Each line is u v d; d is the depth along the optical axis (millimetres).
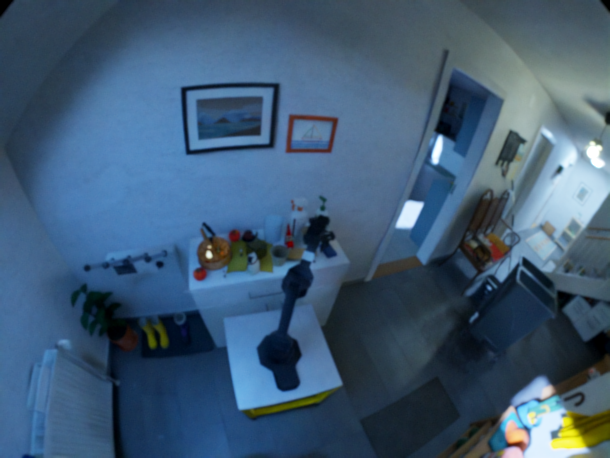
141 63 572
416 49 857
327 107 1002
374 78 946
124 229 1035
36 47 223
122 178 859
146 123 753
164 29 517
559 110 1454
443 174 5213
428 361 1646
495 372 1519
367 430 1210
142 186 935
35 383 440
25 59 218
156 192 989
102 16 360
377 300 2103
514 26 592
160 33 522
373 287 2218
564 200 3579
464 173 1817
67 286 943
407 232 2995
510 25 607
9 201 491
